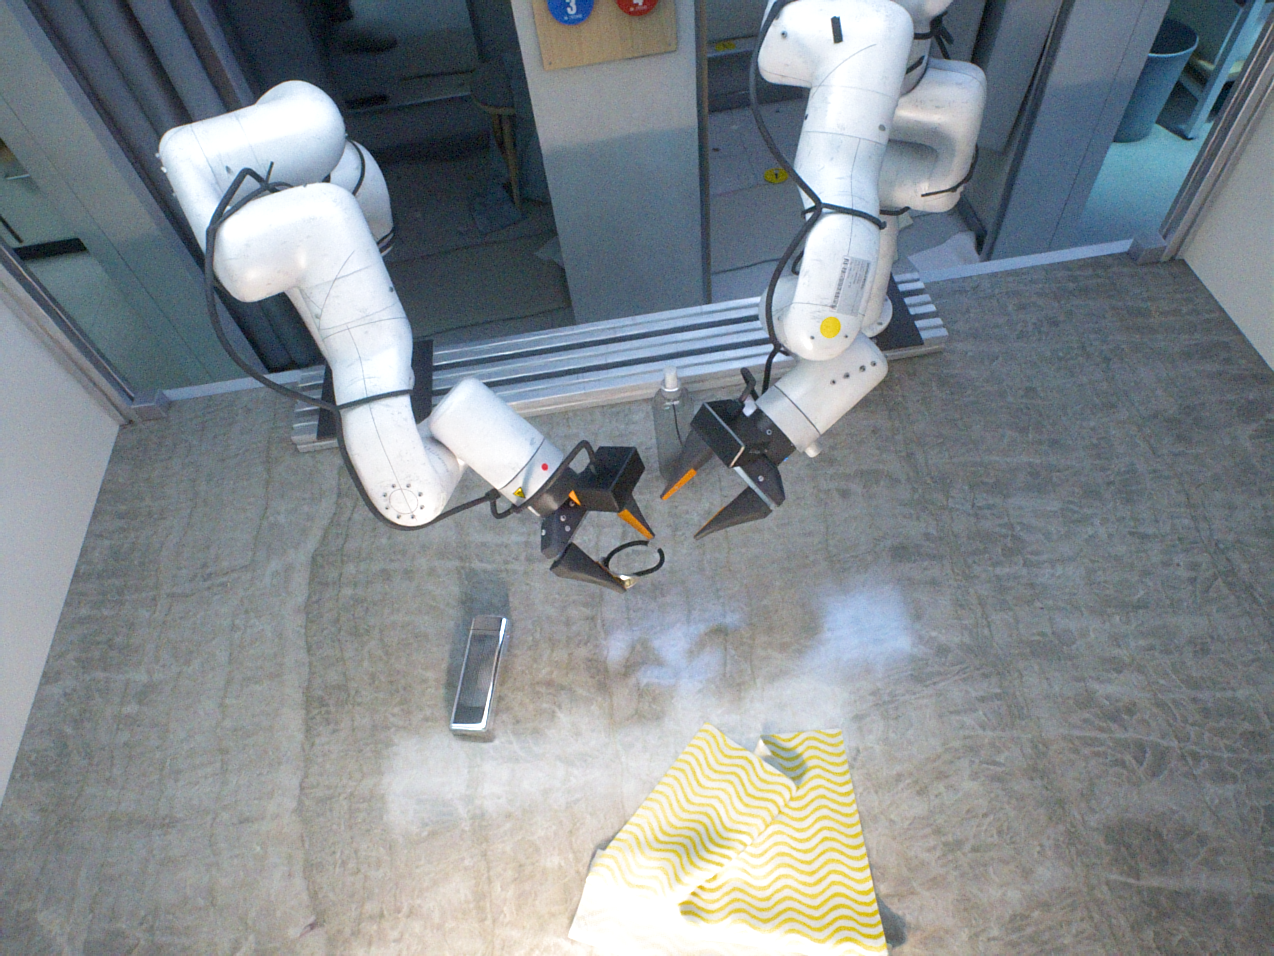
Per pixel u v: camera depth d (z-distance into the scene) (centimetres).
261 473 130.9
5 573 109.9
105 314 292.3
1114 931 85.1
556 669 107.3
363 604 115.4
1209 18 280.5
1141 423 121.4
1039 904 87.1
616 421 130.6
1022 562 110.2
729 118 328.3
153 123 182.3
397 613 114.1
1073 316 134.8
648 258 216.5
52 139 171.3
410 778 100.7
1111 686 99.6
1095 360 129.1
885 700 101.1
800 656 105.3
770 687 103.3
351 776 101.5
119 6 163.4
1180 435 119.6
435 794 99.4
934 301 139.6
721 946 87.1
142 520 127.6
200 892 95.3
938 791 94.5
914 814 93.3
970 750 96.8
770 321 82.1
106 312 292.9
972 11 250.5
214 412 139.6
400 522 83.1
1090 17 179.9
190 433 137.3
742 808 94.0
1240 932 84.1
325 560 120.3
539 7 162.1
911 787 95.0
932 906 87.9
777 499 87.7
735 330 134.3
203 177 76.8
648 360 133.7
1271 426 119.1
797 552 114.1
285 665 111.1
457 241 298.5
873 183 80.2
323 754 103.5
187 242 208.1
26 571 113.7
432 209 311.0
